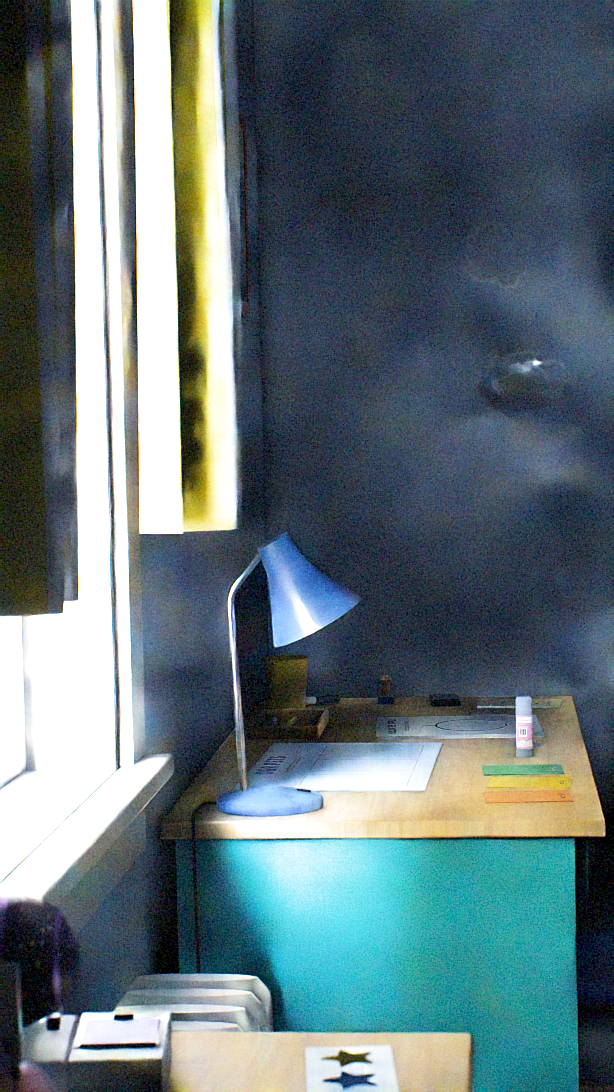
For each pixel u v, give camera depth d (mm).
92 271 2628
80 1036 1425
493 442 4392
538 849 2830
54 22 1656
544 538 4396
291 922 2866
